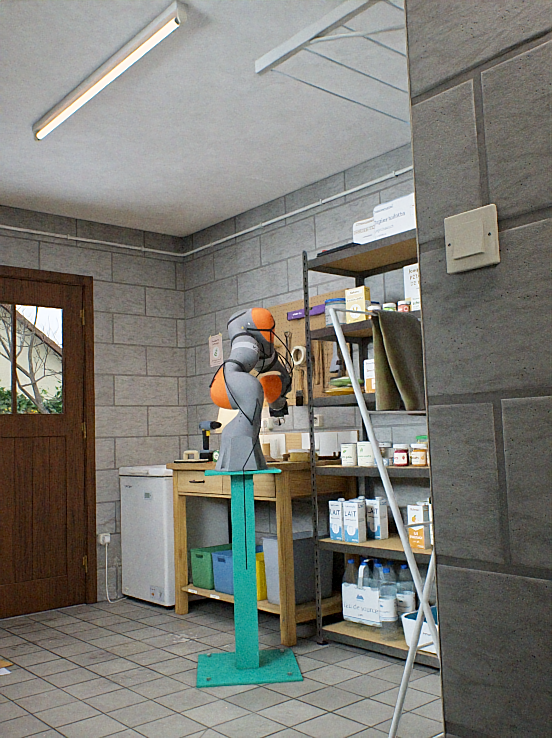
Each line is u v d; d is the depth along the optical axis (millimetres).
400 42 2801
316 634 3739
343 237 4116
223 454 3252
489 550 902
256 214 4727
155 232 5222
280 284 4522
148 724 2625
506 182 900
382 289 3884
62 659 3460
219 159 3905
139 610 4414
